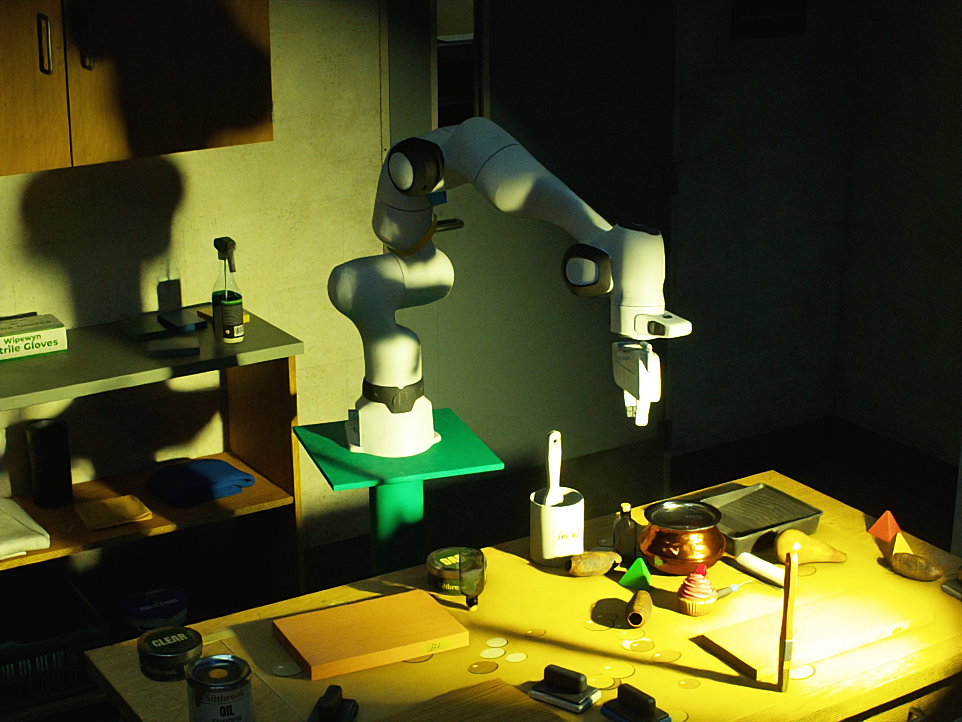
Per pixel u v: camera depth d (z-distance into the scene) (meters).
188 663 2.525
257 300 4.429
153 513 4.092
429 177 2.990
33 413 4.170
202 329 4.149
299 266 4.470
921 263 5.242
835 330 5.610
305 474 4.648
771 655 2.558
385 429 3.335
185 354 3.954
